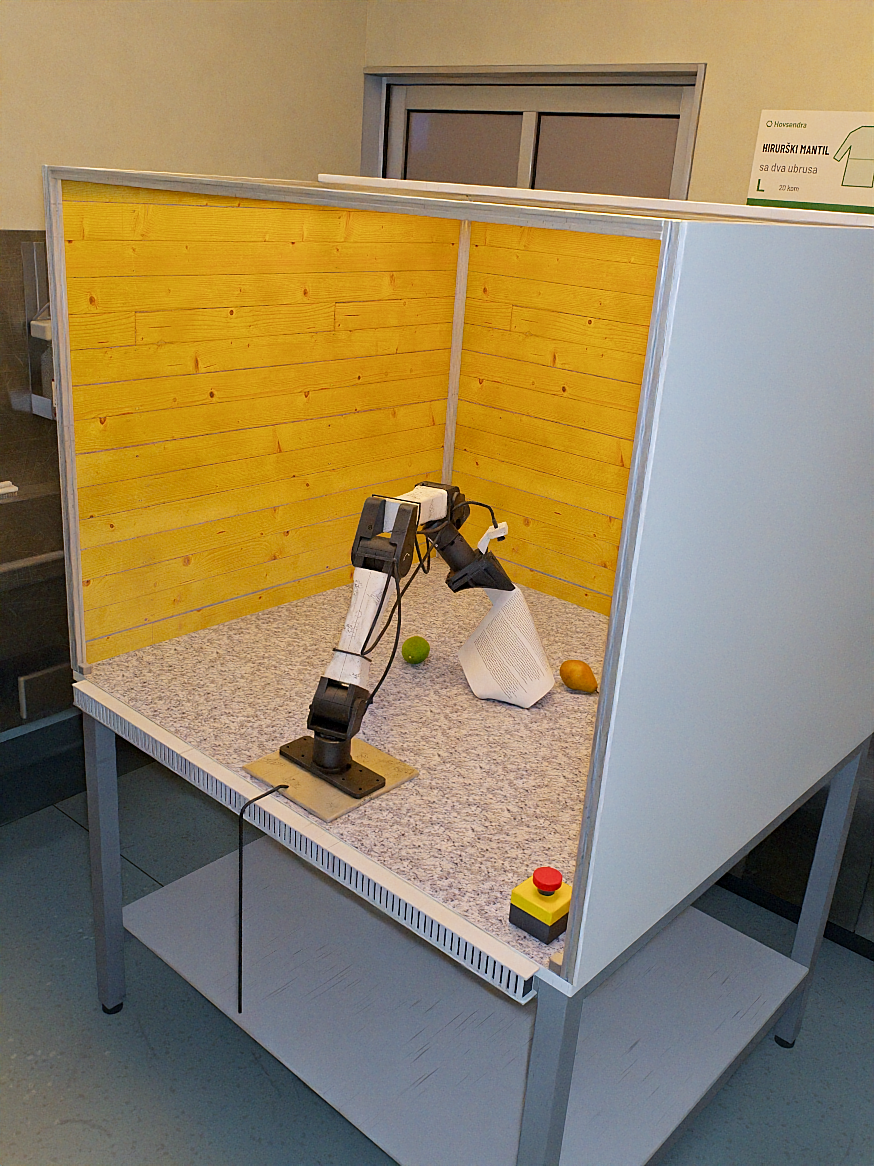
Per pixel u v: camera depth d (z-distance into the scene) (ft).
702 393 3.763
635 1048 6.778
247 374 7.226
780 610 4.961
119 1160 6.639
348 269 7.639
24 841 9.637
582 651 7.660
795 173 8.146
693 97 9.800
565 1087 4.795
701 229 3.435
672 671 4.248
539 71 10.331
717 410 3.889
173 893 7.904
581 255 7.776
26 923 8.617
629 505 3.732
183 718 6.342
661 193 10.285
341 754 5.741
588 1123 6.209
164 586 7.213
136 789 10.554
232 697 6.635
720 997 7.264
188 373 6.865
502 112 11.215
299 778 5.749
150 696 6.574
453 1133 6.080
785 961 7.655
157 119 9.984
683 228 3.369
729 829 5.303
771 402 4.223
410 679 7.043
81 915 8.752
